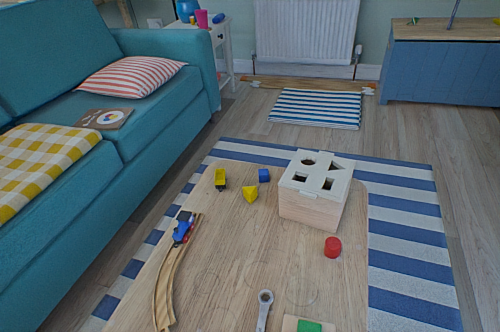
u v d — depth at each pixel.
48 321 1.005
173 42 1.566
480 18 1.778
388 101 1.992
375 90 2.132
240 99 2.198
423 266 1.044
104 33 1.588
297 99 2.085
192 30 1.579
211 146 1.747
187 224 0.693
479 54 1.596
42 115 1.277
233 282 0.615
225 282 0.616
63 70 1.381
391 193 1.329
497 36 1.516
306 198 0.652
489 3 1.763
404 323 0.905
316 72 2.376
